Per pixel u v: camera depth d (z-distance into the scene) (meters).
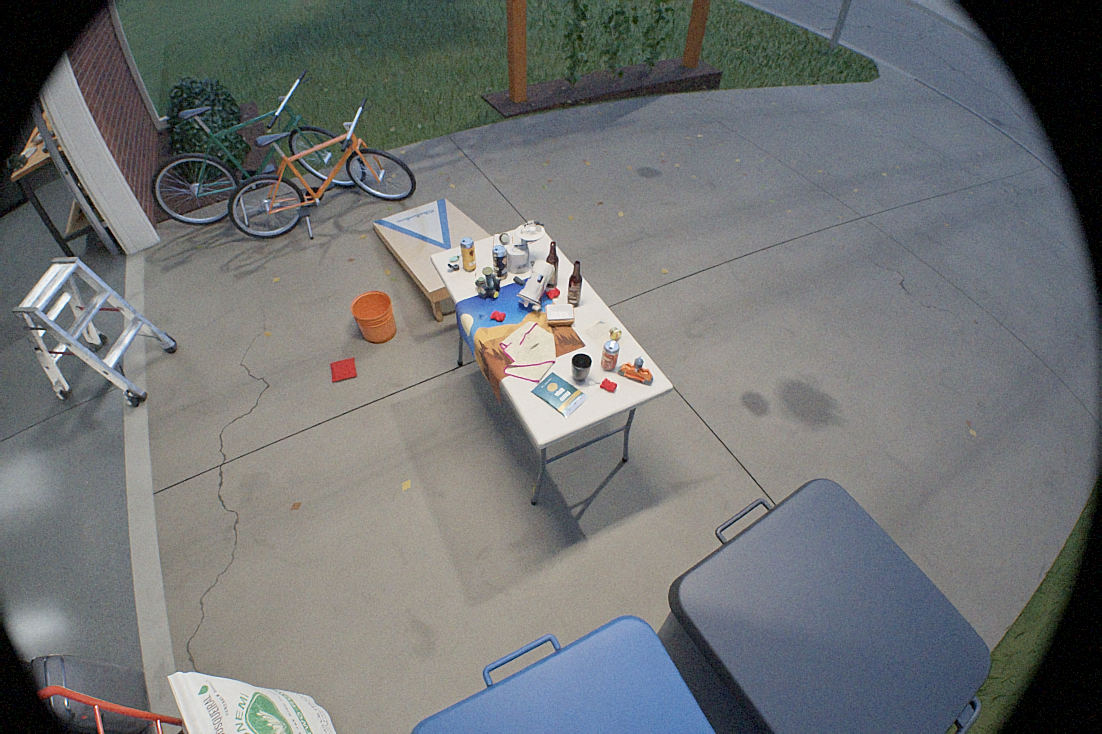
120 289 3.464
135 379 2.945
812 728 1.031
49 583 2.159
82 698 1.034
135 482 2.519
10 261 3.779
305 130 3.605
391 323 3.059
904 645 1.126
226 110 4.803
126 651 2.005
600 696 1.088
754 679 1.100
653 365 2.039
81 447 2.643
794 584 1.231
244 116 5.093
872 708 1.046
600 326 2.171
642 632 1.170
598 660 1.134
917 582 1.219
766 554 1.280
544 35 6.933
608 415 1.900
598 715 1.064
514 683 1.105
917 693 1.056
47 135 2.849
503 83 5.421
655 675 1.112
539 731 1.046
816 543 1.294
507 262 2.354
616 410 1.909
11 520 2.344
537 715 1.065
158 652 2.016
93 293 3.448
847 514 1.342
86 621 2.068
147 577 2.217
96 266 3.646
